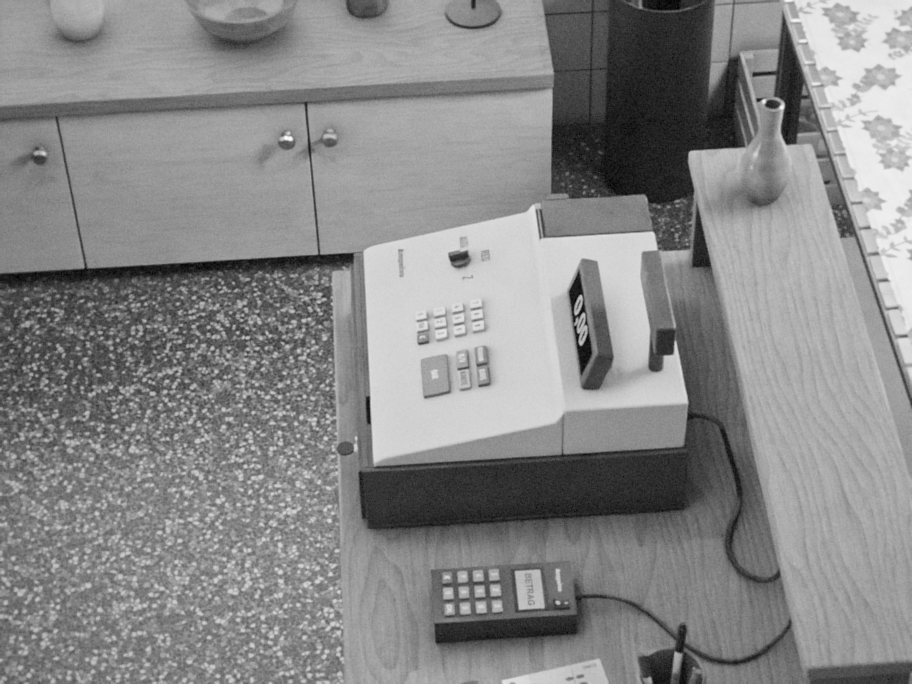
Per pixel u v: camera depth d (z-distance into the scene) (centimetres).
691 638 248.8
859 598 228.4
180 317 426.2
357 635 250.4
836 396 250.4
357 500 265.8
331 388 410.6
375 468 254.5
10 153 406.2
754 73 459.5
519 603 248.0
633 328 259.4
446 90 400.4
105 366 416.6
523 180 418.7
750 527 260.9
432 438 253.9
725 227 272.7
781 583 254.4
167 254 426.7
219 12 412.2
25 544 383.9
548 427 251.5
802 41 349.7
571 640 249.0
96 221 419.5
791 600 228.6
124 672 362.5
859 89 339.7
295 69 402.3
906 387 298.9
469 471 255.2
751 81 457.4
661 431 253.2
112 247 424.5
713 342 284.6
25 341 422.4
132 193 415.0
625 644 248.4
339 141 409.0
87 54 407.6
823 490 239.7
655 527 261.3
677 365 254.5
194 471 395.8
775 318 260.3
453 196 420.5
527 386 256.2
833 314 260.5
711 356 282.6
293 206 419.8
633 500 260.8
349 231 425.3
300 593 374.0
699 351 283.4
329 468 395.4
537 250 271.8
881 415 247.9
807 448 244.5
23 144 404.9
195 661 363.8
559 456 255.1
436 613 247.4
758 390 251.4
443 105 404.4
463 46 406.2
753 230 272.2
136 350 419.7
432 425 255.4
